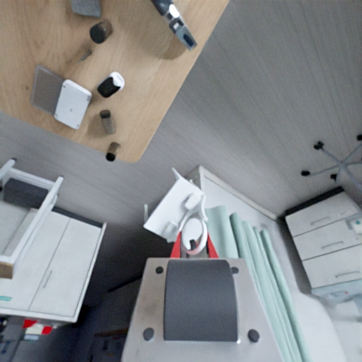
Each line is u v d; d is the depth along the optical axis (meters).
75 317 1.893
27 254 1.921
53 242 2.112
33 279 1.855
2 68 0.459
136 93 0.495
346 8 1.016
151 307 0.120
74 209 2.388
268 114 1.448
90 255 2.281
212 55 1.181
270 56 1.179
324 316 1.898
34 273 1.882
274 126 1.519
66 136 0.593
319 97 1.351
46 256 2.010
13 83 0.483
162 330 0.108
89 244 2.336
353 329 1.796
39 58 0.442
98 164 1.844
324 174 1.881
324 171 1.718
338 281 1.621
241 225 1.452
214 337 0.102
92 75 0.466
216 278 0.114
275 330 1.050
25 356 5.163
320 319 1.818
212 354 0.097
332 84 1.287
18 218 2.023
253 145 1.653
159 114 0.535
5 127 1.571
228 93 1.343
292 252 2.186
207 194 1.674
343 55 1.168
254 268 1.234
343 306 1.915
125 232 2.778
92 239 2.388
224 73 1.252
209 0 0.367
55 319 1.801
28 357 5.187
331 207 1.906
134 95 0.499
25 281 1.812
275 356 0.096
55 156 1.782
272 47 1.146
